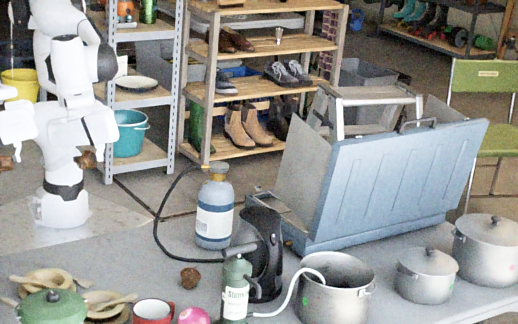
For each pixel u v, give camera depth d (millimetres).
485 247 2216
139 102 4334
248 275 1859
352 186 2185
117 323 1913
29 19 2464
